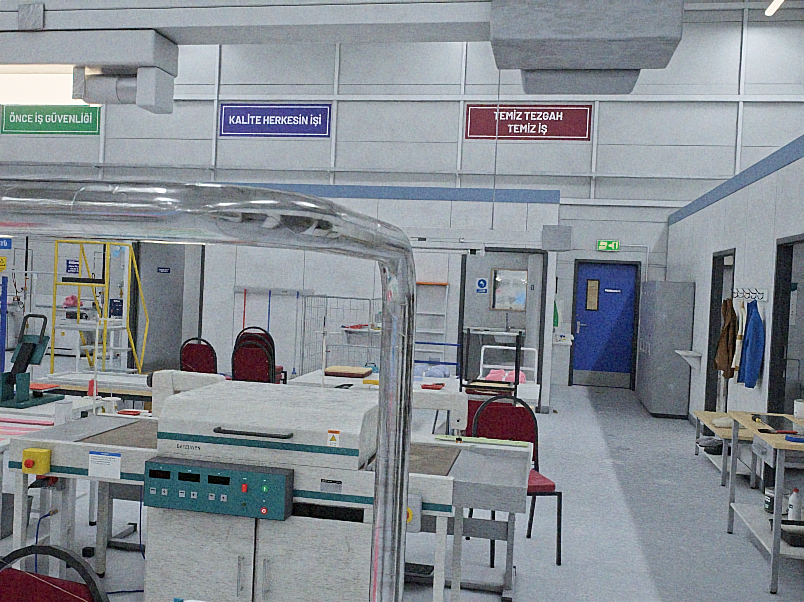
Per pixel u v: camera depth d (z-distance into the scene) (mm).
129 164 14396
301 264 10842
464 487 3136
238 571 3249
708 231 9562
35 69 703
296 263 10855
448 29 633
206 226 308
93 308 14003
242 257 11003
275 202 318
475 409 5993
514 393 5960
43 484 3848
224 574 3308
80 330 8250
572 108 13157
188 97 14373
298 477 3251
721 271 9134
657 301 10321
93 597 1923
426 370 7881
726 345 7805
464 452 3739
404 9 623
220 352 11080
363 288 10680
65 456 3451
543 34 588
